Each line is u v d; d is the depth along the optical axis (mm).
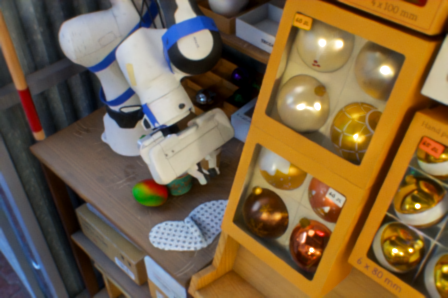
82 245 1640
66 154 1373
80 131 1442
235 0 1185
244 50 1167
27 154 1506
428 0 630
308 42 763
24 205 1527
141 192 1178
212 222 1190
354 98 777
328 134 820
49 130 1517
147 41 945
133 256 1463
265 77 816
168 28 875
